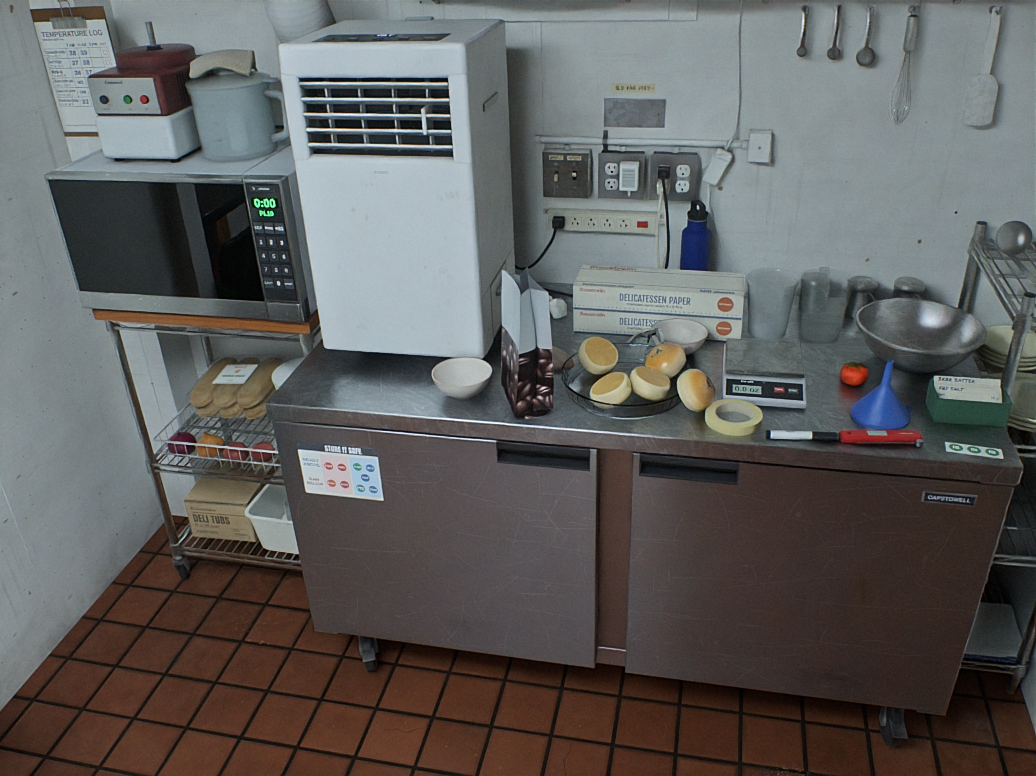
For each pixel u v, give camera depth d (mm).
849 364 1916
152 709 2323
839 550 1829
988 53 1945
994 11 1904
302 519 2104
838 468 1727
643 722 2238
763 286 2216
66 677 2426
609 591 2086
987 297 2251
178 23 2344
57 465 2484
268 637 2536
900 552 1800
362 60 1705
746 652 2018
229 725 2271
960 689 2285
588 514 1918
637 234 2367
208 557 2660
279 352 2801
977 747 2131
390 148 1794
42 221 2355
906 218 2199
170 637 2547
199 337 2838
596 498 1895
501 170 2006
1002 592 2479
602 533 2006
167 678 2414
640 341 2137
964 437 1735
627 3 2080
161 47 2149
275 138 2130
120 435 2751
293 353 2792
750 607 1951
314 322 2182
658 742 2184
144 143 2086
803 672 2012
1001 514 1709
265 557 2610
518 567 2035
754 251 2322
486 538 2012
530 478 1904
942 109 2059
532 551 2003
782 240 2292
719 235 2313
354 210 1864
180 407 2832
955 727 2184
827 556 1842
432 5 2174
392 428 1907
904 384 1919
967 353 1877
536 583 2048
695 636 2026
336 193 1854
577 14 2115
